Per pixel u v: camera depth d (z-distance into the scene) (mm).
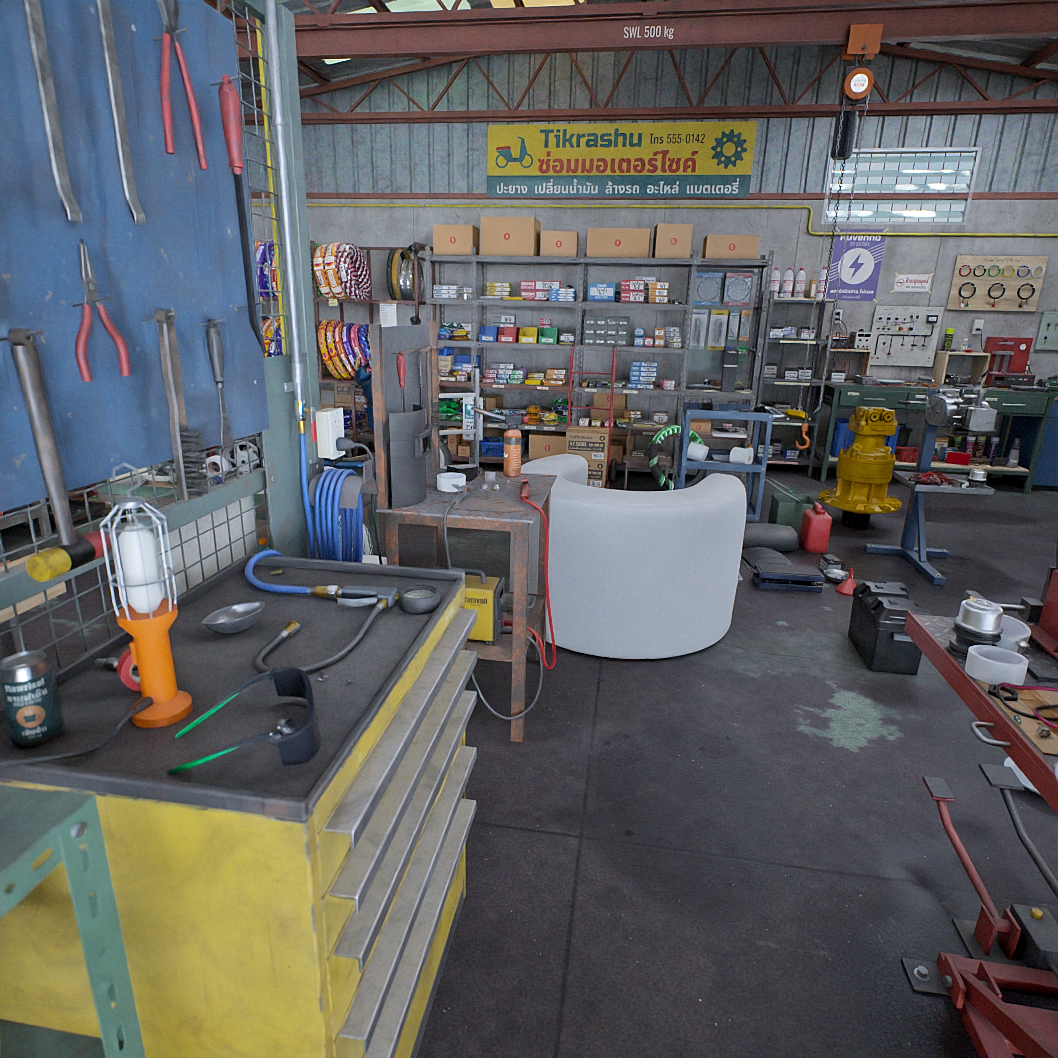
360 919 861
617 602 2823
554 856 1862
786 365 6539
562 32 4117
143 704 849
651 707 2576
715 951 1598
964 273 6061
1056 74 5508
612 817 2011
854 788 2163
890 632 2813
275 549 1556
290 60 1474
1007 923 1594
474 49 4217
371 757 883
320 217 6821
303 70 6001
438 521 2163
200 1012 825
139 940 805
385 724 941
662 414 6185
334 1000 830
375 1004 893
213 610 1189
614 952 1589
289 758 778
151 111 1034
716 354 6106
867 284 6226
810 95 5924
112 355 991
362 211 6741
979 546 4514
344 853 828
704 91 6050
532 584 3027
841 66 5848
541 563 2764
